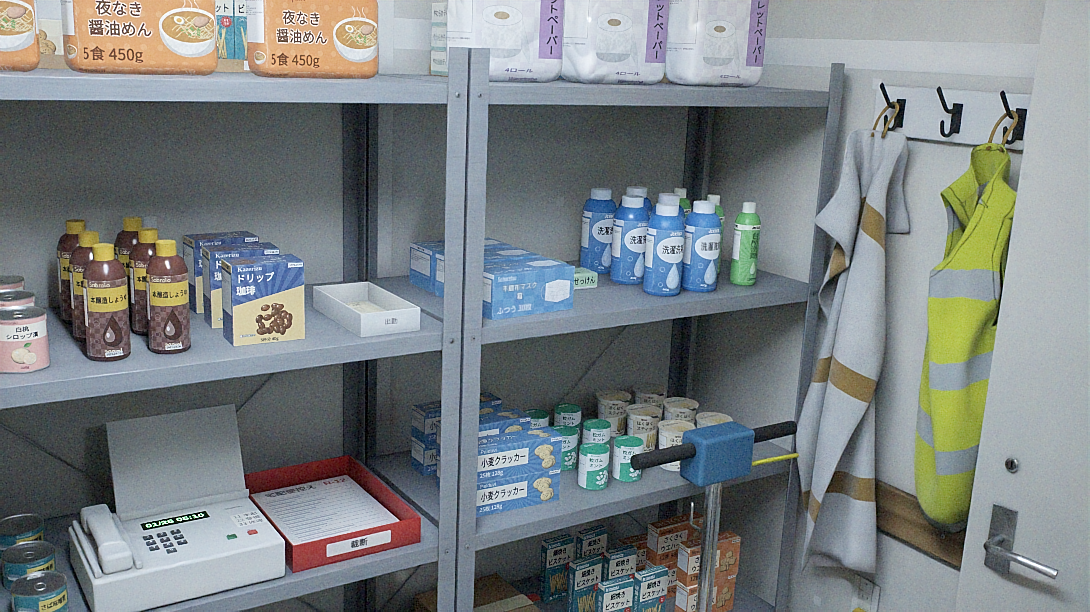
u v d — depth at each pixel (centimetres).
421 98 167.6
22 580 160.8
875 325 211.6
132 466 181.2
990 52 195.9
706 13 210.6
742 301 217.8
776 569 256.9
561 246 243.8
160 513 180.4
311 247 209.9
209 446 188.5
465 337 181.8
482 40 184.3
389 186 216.3
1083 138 164.9
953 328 189.4
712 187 263.5
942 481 195.7
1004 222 185.1
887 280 220.7
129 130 186.2
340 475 214.6
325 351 168.1
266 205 203.0
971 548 187.9
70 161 182.0
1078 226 167.1
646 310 203.8
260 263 165.5
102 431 195.3
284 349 165.7
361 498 203.3
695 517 253.1
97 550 167.0
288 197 205.0
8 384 144.0
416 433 219.0
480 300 181.8
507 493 202.7
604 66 199.7
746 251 224.7
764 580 260.9
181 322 160.5
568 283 197.7
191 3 155.5
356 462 211.4
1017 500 180.3
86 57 148.6
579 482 216.6
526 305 192.7
